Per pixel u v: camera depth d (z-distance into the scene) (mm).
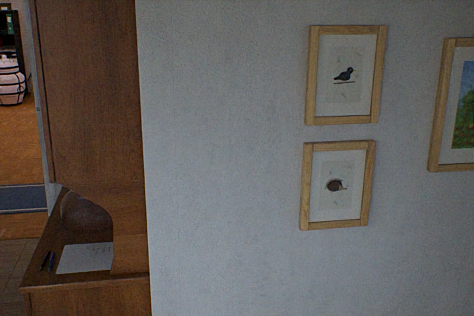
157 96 1482
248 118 1552
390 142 1663
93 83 1596
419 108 1643
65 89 1587
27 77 8961
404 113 1639
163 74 1466
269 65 1512
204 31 1448
